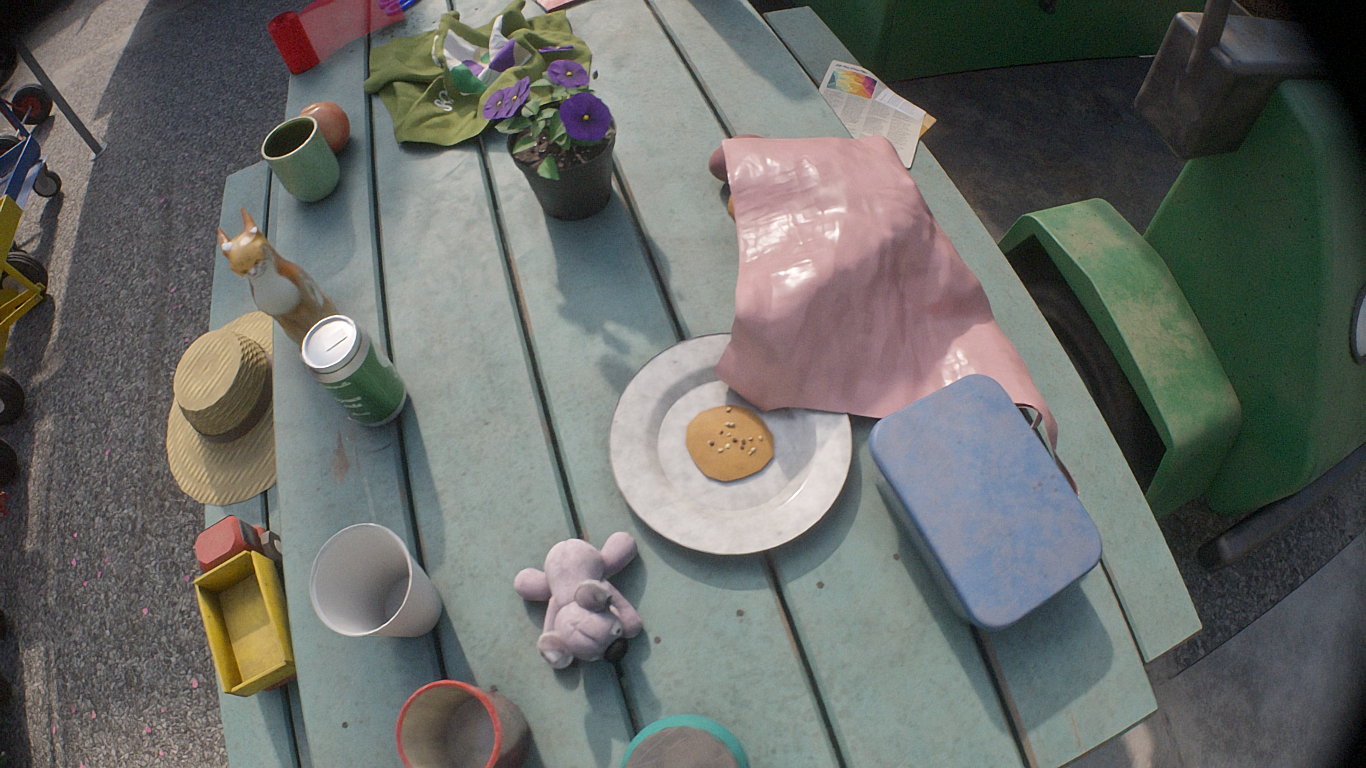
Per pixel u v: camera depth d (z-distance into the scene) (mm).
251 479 994
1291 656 1120
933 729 524
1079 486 905
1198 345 906
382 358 628
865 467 628
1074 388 971
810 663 562
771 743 532
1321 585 1173
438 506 641
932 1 1267
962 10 1302
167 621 1354
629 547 589
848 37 1463
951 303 674
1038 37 1411
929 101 1430
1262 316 780
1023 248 1145
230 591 860
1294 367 739
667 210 775
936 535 525
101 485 1522
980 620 495
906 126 1224
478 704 554
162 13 2756
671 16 952
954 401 573
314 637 592
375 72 952
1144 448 999
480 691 477
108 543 1448
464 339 719
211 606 825
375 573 577
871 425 645
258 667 812
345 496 651
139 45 2623
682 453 641
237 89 2230
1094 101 1426
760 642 568
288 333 688
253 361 990
